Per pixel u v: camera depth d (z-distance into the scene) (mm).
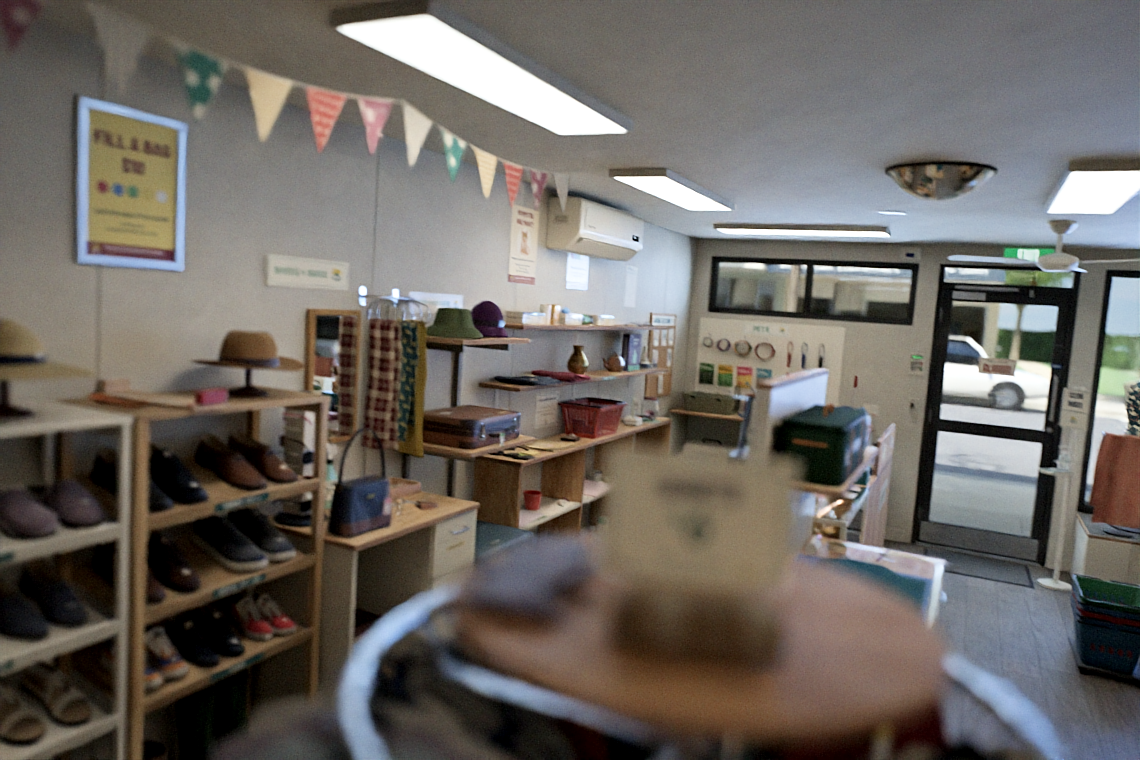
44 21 2146
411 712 1018
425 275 3742
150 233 2485
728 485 897
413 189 3602
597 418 4956
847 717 667
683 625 738
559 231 4695
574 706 682
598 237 4884
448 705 1262
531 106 2582
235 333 2570
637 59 2135
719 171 3735
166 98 2492
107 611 2487
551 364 4953
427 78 2461
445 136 2688
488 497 4224
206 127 2628
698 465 899
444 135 2683
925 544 6497
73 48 2228
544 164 3863
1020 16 1672
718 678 722
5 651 1922
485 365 4282
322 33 2092
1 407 1953
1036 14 1655
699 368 7224
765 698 690
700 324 7200
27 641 1976
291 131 2947
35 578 2123
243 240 2804
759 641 729
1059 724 3643
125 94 2374
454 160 2745
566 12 1824
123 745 2164
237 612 2703
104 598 2262
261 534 2685
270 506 3037
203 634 2605
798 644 810
